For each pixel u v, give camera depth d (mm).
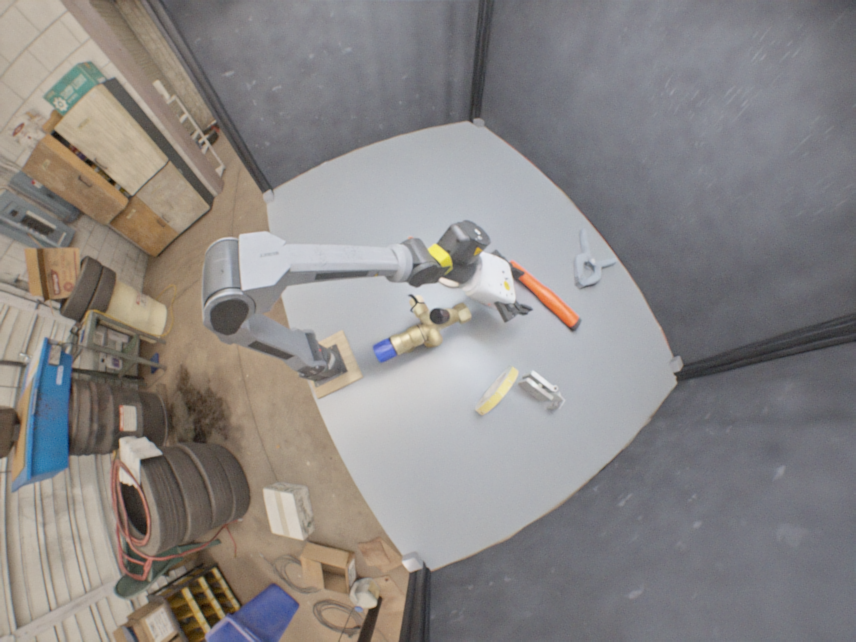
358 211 748
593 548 262
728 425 228
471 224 388
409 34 438
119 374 1081
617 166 497
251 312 219
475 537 464
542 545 356
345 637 816
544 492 494
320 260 257
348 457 533
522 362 597
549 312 635
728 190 219
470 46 537
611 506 340
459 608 260
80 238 808
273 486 1153
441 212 738
